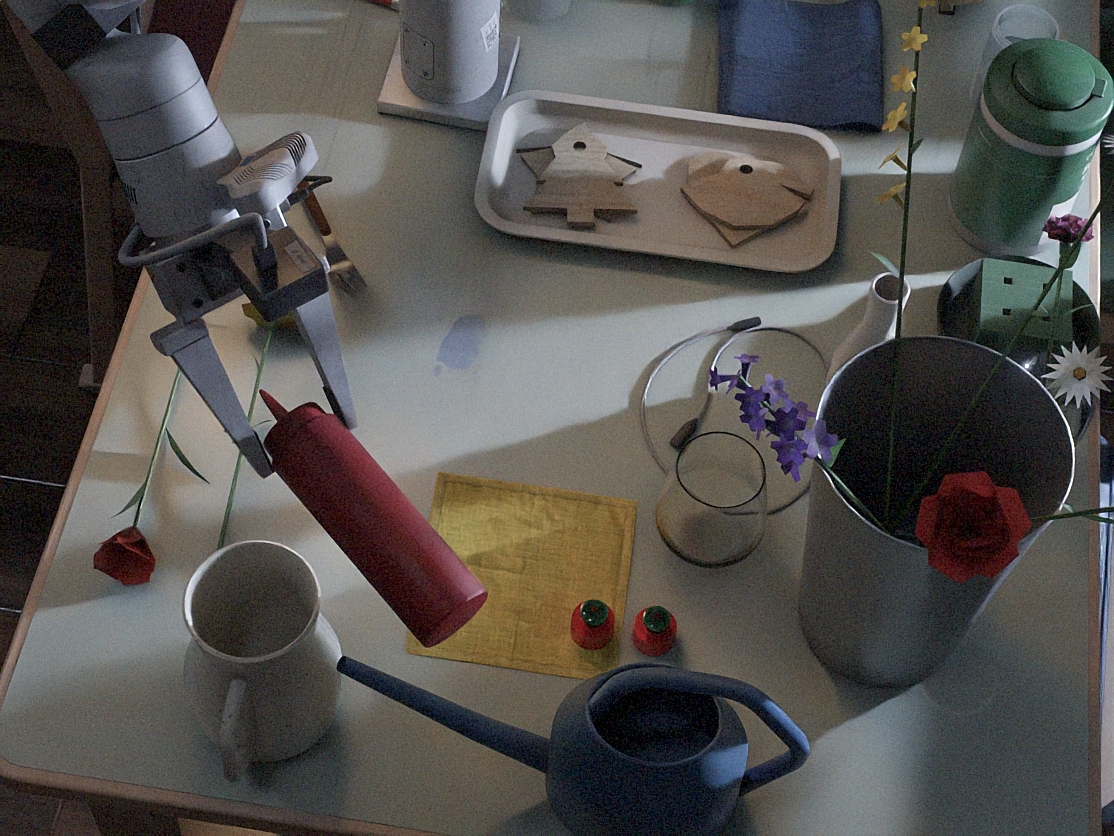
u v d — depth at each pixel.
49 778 1.481
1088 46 1.967
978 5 1.991
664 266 1.783
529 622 1.572
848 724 1.539
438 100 1.854
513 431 1.675
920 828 1.494
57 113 2.113
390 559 1.267
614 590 1.592
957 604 1.414
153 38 1.198
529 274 1.770
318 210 1.777
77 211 2.722
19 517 2.448
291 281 1.135
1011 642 1.587
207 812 1.476
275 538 1.605
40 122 2.808
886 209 1.834
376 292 1.750
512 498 1.636
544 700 1.536
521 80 1.902
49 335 2.603
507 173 1.827
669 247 1.768
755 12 1.954
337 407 1.319
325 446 1.292
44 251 2.680
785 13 1.954
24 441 2.510
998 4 1.993
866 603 1.435
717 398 1.705
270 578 1.434
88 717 1.509
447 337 1.726
